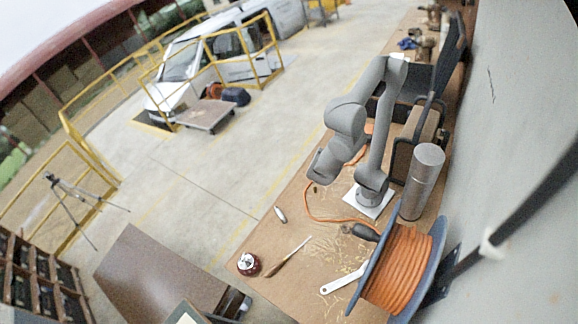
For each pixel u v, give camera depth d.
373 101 0.928
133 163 3.469
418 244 0.332
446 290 0.249
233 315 1.343
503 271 0.132
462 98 0.716
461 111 0.686
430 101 0.601
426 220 0.629
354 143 0.435
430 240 0.335
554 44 0.099
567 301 0.053
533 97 0.143
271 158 2.399
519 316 0.086
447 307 0.224
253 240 0.826
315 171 0.635
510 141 0.194
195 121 3.154
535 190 0.096
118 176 3.398
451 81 0.980
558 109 0.098
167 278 1.365
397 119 0.910
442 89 0.669
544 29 0.113
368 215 0.716
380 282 0.336
